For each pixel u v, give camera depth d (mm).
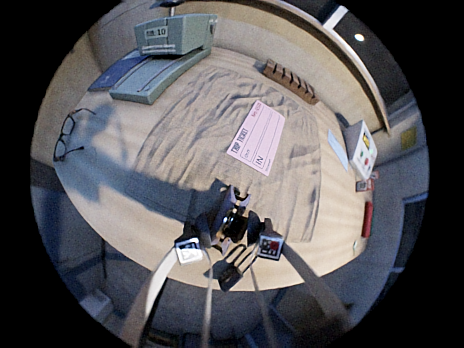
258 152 181
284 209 172
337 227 202
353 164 278
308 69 246
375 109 160
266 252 73
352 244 217
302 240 167
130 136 141
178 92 179
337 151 264
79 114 99
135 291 439
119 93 124
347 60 108
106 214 103
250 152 177
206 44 181
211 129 175
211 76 208
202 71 207
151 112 158
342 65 141
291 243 163
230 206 124
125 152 134
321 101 334
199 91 189
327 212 200
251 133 186
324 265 168
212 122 178
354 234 228
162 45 114
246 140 181
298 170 197
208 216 144
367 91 138
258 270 140
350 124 336
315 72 241
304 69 255
